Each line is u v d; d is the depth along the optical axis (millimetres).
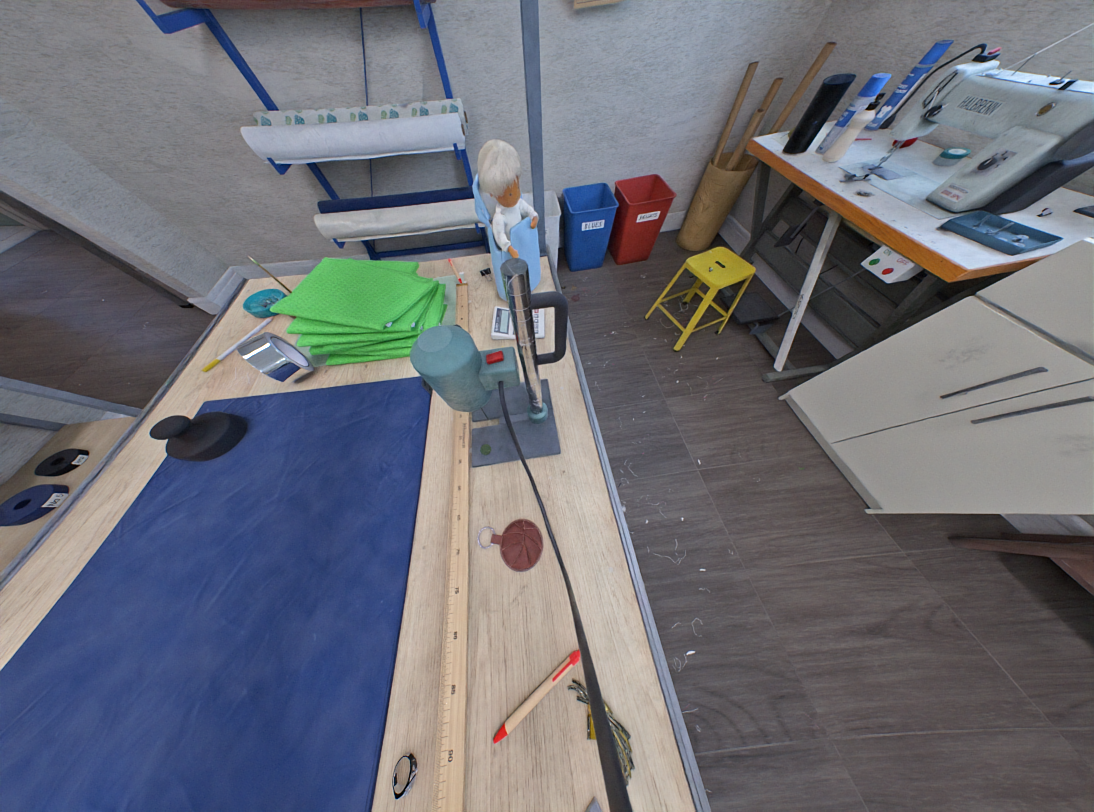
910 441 983
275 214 1857
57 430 1300
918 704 896
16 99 1418
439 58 1349
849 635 971
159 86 1391
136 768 318
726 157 1866
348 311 531
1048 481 770
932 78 1179
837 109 1459
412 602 373
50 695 354
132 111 1452
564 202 1902
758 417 1397
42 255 2501
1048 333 747
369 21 1280
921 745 859
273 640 359
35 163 1443
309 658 347
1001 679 923
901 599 1017
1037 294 743
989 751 857
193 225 1874
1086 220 868
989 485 851
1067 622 988
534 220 558
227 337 669
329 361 595
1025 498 804
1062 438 743
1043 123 807
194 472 485
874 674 926
